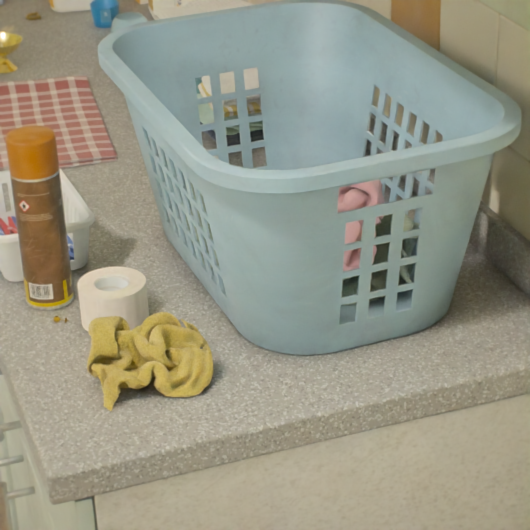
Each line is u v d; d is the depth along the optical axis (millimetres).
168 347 1602
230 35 1903
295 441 1508
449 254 1592
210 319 1684
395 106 1807
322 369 1578
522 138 1679
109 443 1468
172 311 1704
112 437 1477
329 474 1548
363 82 1885
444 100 1693
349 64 1912
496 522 1661
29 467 1811
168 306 1715
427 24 1868
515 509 1662
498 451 1615
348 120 1928
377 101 2078
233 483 1509
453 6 1786
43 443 1472
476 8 1729
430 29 1862
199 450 1471
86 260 1810
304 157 1977
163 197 1898
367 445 1548
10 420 1936
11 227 1887
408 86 1773
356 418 1522
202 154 1485
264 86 1940
